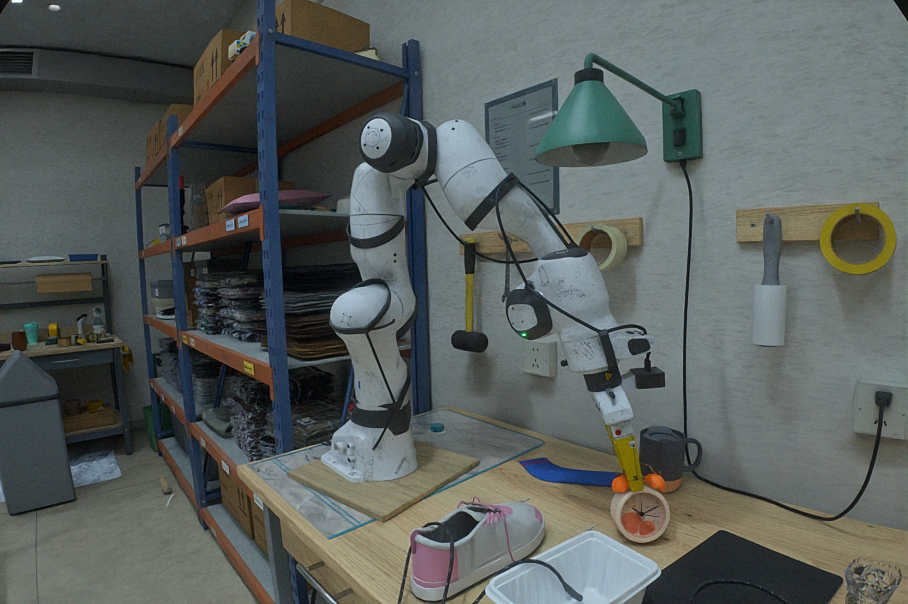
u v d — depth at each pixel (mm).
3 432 2059
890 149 630
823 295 729
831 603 506
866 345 685
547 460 1016
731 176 824
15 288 2920
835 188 699
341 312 833
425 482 904
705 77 836
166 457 2753
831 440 731
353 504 827
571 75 1053
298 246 2216
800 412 768
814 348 745
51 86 2854
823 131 702
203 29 2853
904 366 643
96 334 2959
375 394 913
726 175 830
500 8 1186
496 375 1315
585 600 569
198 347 1791
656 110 916
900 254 637
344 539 732
